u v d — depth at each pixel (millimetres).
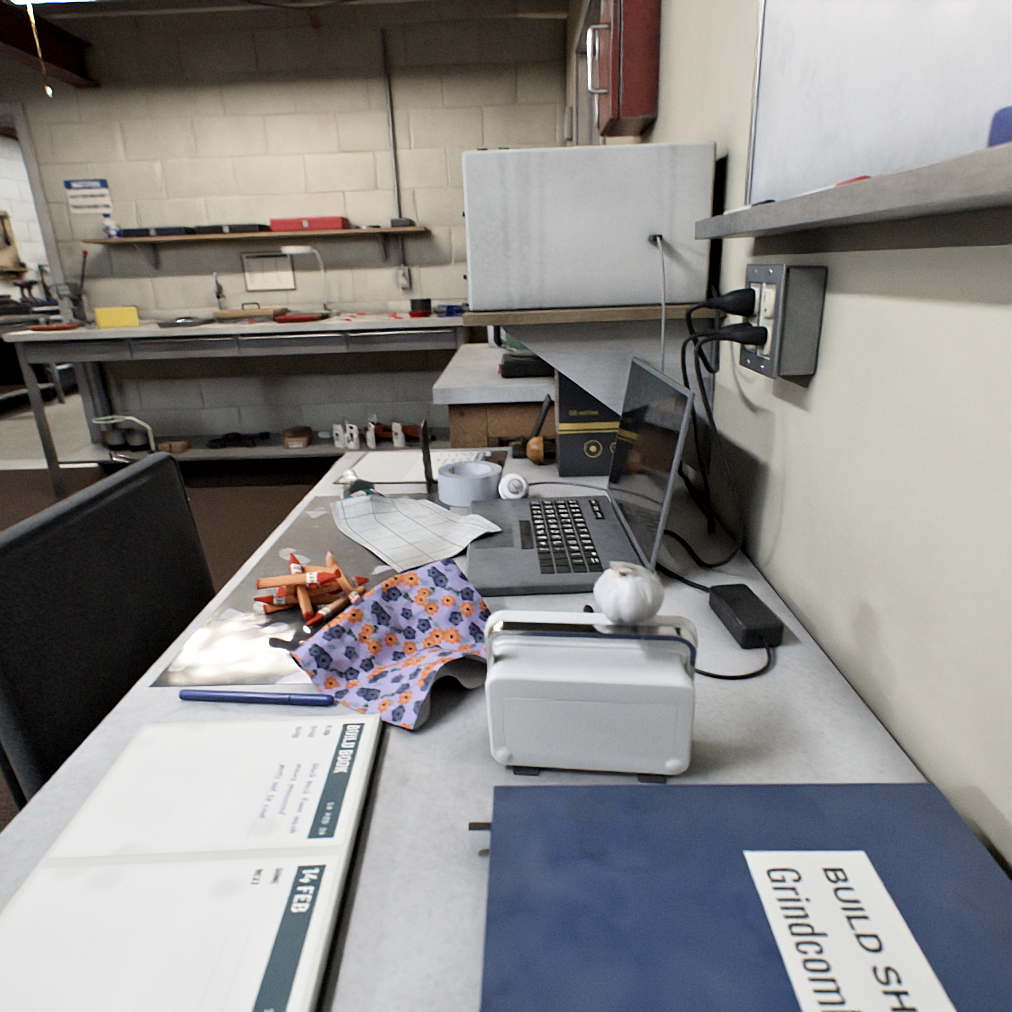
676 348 1073
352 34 3627
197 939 401
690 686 487
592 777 536
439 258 3993
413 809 511
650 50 1386
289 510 3455
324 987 384
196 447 3971
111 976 382
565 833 424
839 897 375
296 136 3792
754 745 564
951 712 497
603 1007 324
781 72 740
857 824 423
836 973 335
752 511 913
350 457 1492
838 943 350
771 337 703
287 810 495
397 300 4075
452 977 389
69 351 3534
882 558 586
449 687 658
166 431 4358
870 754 549
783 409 796
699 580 858
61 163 3853
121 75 3705
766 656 690
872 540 602
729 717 600
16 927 413
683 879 390
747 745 565
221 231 3739
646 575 499
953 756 496
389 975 391
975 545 465
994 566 447
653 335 1067
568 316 1001
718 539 982
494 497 1167
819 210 513
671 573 870
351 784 518
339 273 4028
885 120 538
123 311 3653
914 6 495
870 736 570
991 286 442
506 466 1381
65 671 718
